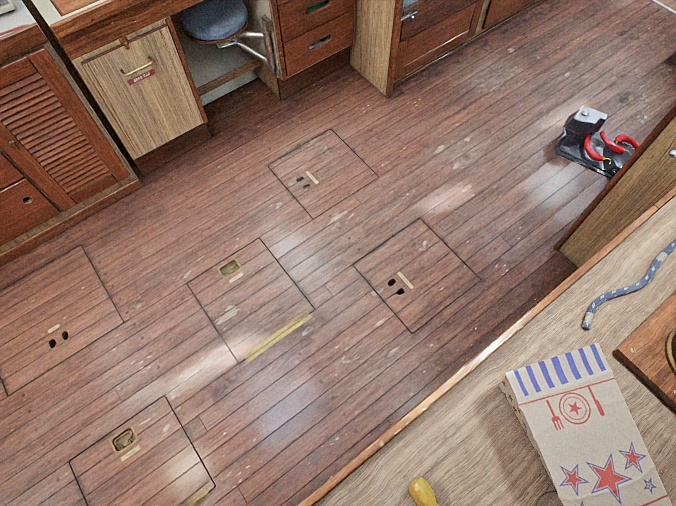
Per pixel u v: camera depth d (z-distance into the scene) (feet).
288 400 5.482
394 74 7.383
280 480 5.078
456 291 6.107
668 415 2.620
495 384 2.722
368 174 7.035
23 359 5.763
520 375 2.453
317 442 5.257
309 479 5.078
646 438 2.565
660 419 2.611
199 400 5.497
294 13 6.373
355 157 7.194
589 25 8.601
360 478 2.498
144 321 5.977
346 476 2.460
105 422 5.392
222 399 5.499
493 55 8.242
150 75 5.686
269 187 6.949
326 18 6.800
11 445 5.283
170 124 6.427
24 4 4.977
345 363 5.679
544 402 2.377
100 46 5.108
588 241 5.815
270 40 6.647
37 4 4.841
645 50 8.258
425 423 2.626
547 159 7.117
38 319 6.013
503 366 2.771
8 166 5.385
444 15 7.162
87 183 6.295
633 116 7.511
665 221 3.229
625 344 2.748
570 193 6.812
